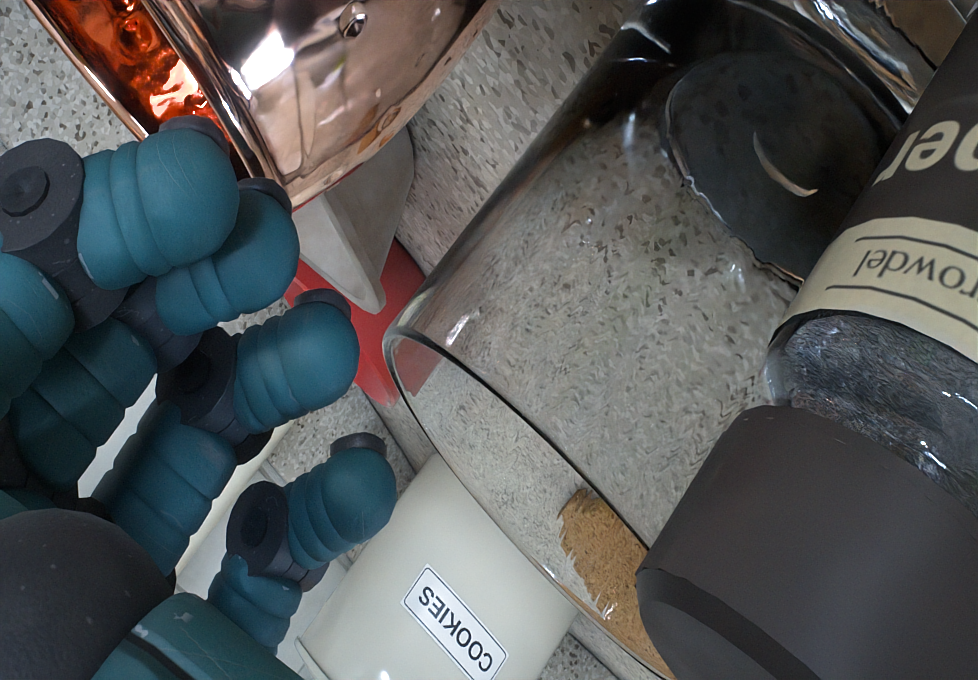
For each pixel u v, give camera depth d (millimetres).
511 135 314
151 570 76
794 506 95
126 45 193
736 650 93
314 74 135
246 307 132
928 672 86
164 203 111
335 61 136
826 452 97
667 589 101
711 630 95
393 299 479
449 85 323
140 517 136
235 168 189
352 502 141
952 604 88
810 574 91
